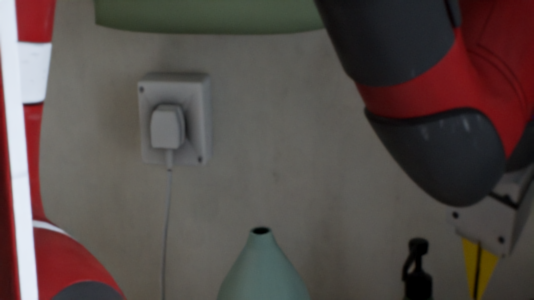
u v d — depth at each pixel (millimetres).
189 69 1476
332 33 795
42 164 1564
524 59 866
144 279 1564
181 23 1382
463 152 829
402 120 815
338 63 1422
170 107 1434
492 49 857
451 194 863
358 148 1441
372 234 1463
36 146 815
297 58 1435
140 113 1462
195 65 1472
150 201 1534
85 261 689
